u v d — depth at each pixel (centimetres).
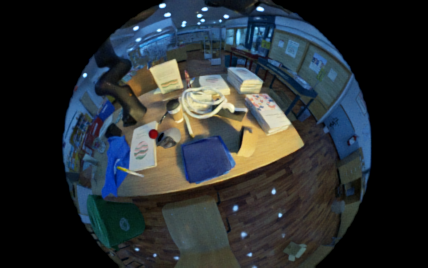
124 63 16.2
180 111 36.7
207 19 193.4
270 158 35.0
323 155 114.4
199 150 34.2
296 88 68.1
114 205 43.2
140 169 31.4
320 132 141.0
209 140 35.1
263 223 78.1
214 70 228.5
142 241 54.3
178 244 37.5
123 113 35.1
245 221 81.0
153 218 76.4
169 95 52.5
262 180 101.4
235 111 40.6
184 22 189.6
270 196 92.4
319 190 86.0
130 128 41.3
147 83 103.9
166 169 32.5
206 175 30.8
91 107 163.1
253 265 45.6
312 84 122.3
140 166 30.3
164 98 51.3
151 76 97.0
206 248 37.3
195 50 478.8
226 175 32.2
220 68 238.4
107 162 31.0
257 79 45.6
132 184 28.4
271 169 106.9
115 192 24.3
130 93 30.2
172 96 51.7
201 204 52.6
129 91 29.0
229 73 54.4
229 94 51.9
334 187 79.5
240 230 76.1
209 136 38.6
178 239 39.7
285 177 101.6
